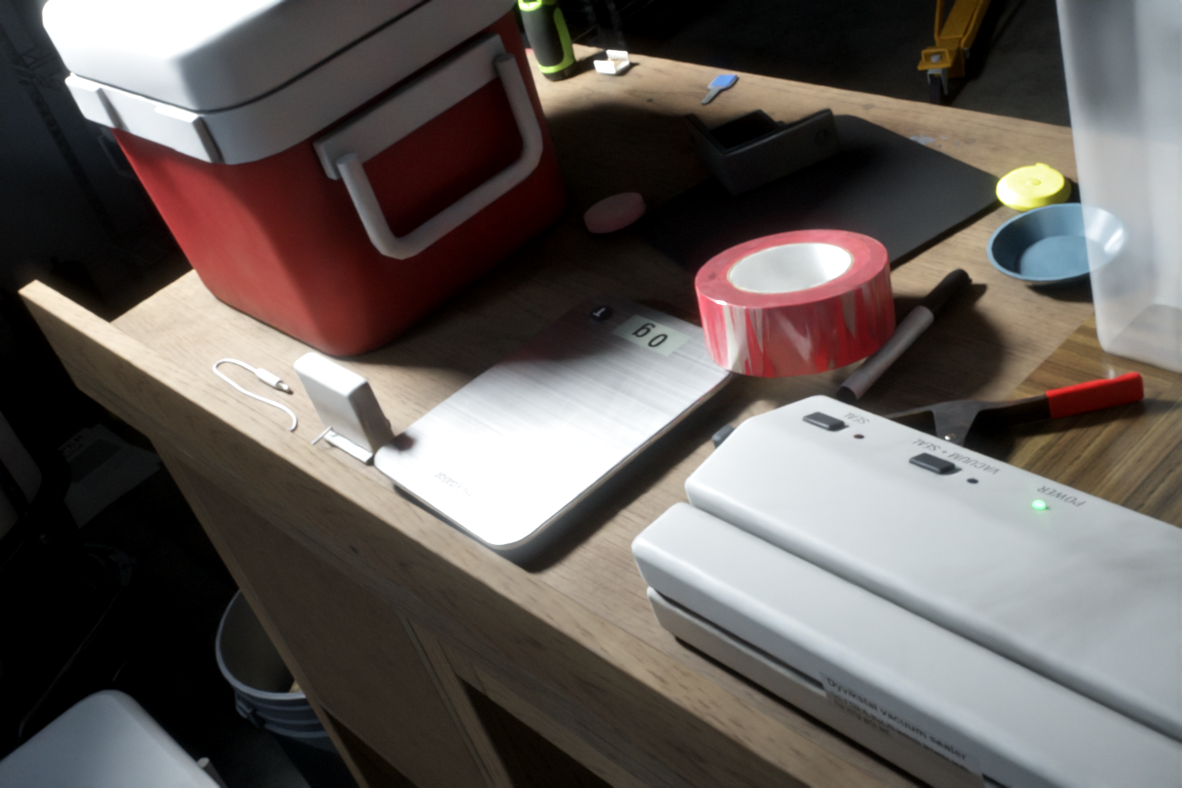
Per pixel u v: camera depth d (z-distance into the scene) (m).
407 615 0.924
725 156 1.129
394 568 0.881
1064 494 0.703
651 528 0.764
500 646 0.814
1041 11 3.300
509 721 1.053
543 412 0.970
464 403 1.006
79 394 3.114
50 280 3.358
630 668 0.688
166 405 1.081
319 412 1.046
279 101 1.002
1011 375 0.889
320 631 1.254
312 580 1.161
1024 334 0.917
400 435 0.997
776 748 0.626
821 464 0.747
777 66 3.473
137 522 2.709
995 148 1.106
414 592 0.880
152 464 2.856
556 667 0.762
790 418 0.794
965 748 0.616
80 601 2.284
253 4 0.984
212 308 1.274
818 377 0.943
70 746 1.643
